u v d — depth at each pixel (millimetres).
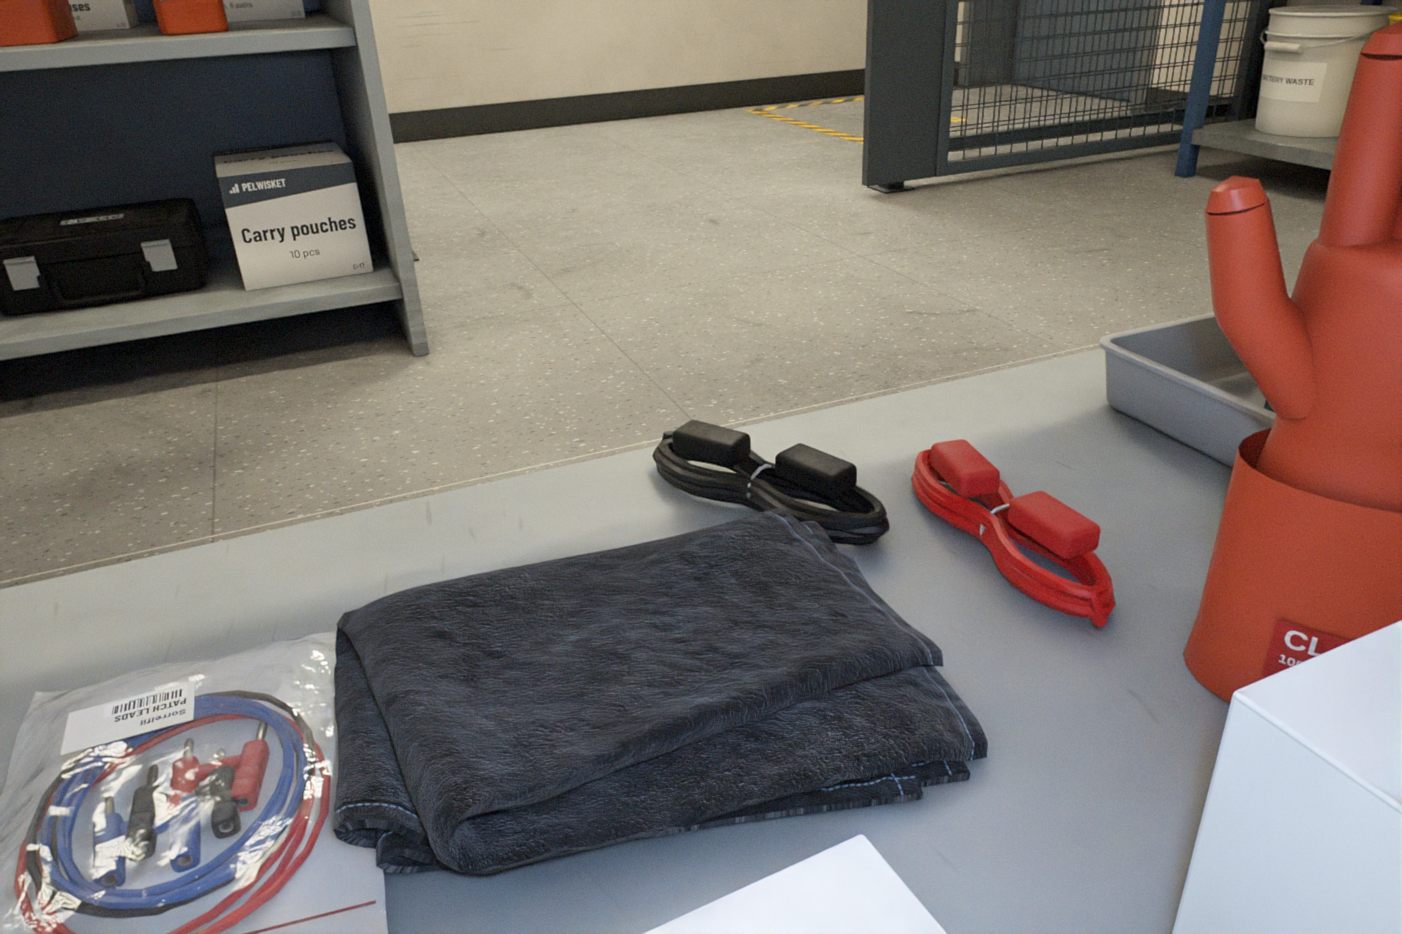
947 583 537
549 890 372
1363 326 362
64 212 1679
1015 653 483
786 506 578
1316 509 389
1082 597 490
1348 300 364
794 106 3973
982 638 494
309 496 1247
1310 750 231
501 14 3536
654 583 489
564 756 382
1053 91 4057
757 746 404
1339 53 2291
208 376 1624
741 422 1388
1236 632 434
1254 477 408
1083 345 1591
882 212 2404
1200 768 413
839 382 1498
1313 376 382
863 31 4084
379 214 1711
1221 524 439
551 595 484
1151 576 535
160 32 1531
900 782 402
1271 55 2401
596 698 418
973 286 1877
